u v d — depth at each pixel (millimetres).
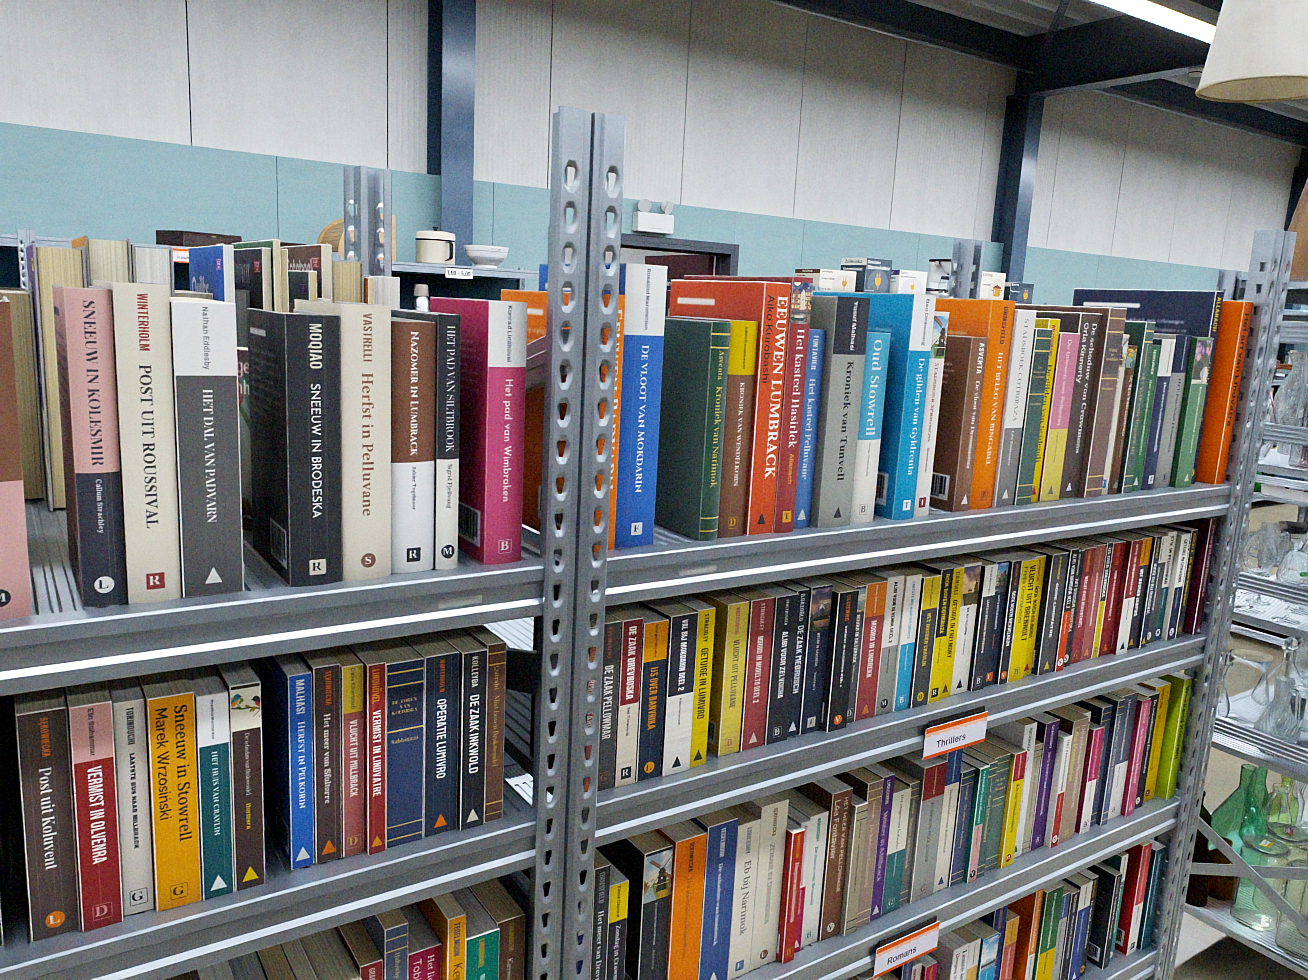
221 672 796
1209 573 1597
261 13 5023
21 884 798
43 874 725
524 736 1110
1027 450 1283
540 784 921
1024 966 1533
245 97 5052
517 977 987
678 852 1076
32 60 4541
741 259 6895
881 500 1173
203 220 4985
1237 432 1554
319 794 835
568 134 816
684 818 1037
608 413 889
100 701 723
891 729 1200
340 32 5246
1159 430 1460
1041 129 8501
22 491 675
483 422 861
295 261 1192
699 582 990
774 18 6762
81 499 700
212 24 4912
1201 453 1569
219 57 4955
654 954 1088
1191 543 1555
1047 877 1469
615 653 974
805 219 7238
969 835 1372
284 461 776
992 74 8044
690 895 1098
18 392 1006
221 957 787
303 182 5214
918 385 1138
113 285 684
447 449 839
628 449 948
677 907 1090
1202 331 1502
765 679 1100
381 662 836
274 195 5147
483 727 901
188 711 756
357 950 907
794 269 7177
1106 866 1645
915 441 1153
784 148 7013
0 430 659
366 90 5372
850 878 1237
